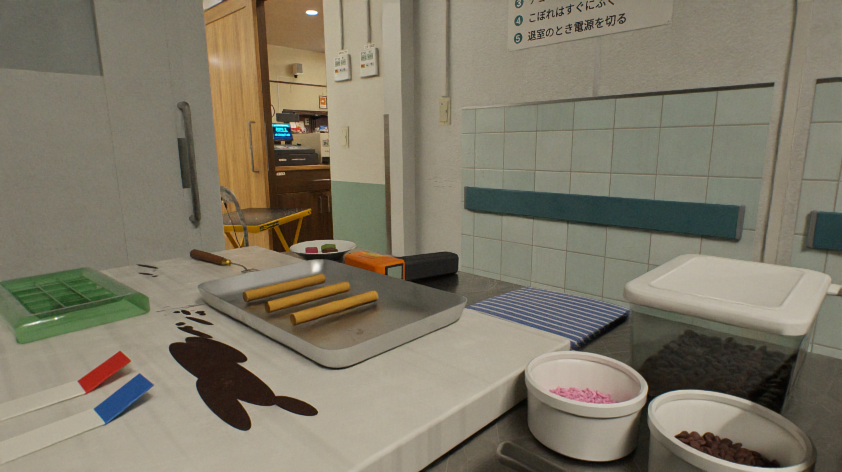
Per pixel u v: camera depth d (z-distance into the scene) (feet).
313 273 2.049
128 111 4.575
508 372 1.180
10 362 1.259
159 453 0.879
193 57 4.924
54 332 1.462
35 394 1.081
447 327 1.475
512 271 6.552
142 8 4.546
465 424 1.053
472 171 6.794
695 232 4.808
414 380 1.144
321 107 29.093
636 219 5.203
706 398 0.995
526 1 5.819
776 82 4.236
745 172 4.490
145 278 2.058
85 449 0.892
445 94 6.875
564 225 5.896
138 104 4.627
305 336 1.398
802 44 4.030
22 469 0.838
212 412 1.013
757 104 4.351
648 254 5.230
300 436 0.927
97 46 4.397
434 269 2.350
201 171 5.130
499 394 1.138
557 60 5.658
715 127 4.610
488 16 6.244
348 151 8.784
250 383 1.134
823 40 3.977
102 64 4.380
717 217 4.651
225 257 2.438
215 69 11.988
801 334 0.981
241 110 11.312
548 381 1.184
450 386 1.114
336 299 1.733
